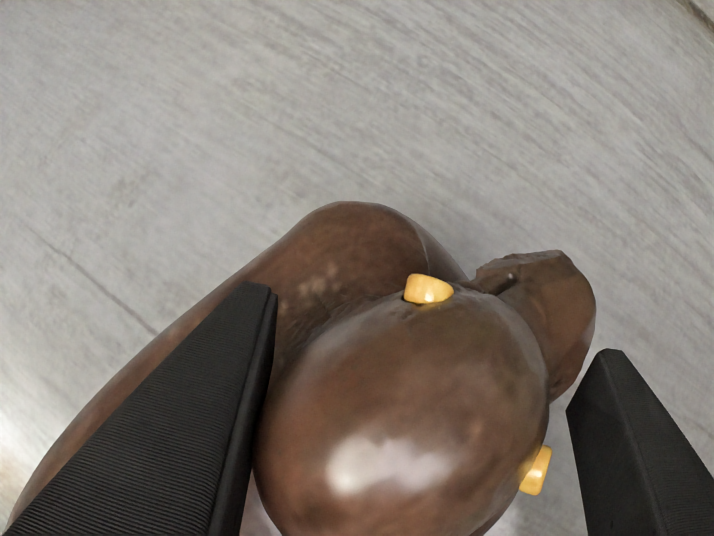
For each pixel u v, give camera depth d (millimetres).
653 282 149
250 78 148
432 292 54
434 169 148
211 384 53
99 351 133
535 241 148
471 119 151
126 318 135
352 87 150
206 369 54
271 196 143
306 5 153
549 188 150
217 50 149
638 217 152
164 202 141
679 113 160
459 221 147
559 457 139
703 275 152
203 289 138
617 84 159
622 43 162
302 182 145
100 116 143
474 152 150
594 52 160
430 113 151
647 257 150
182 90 146
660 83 161
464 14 157
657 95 160
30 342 131
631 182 154
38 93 142
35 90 142
